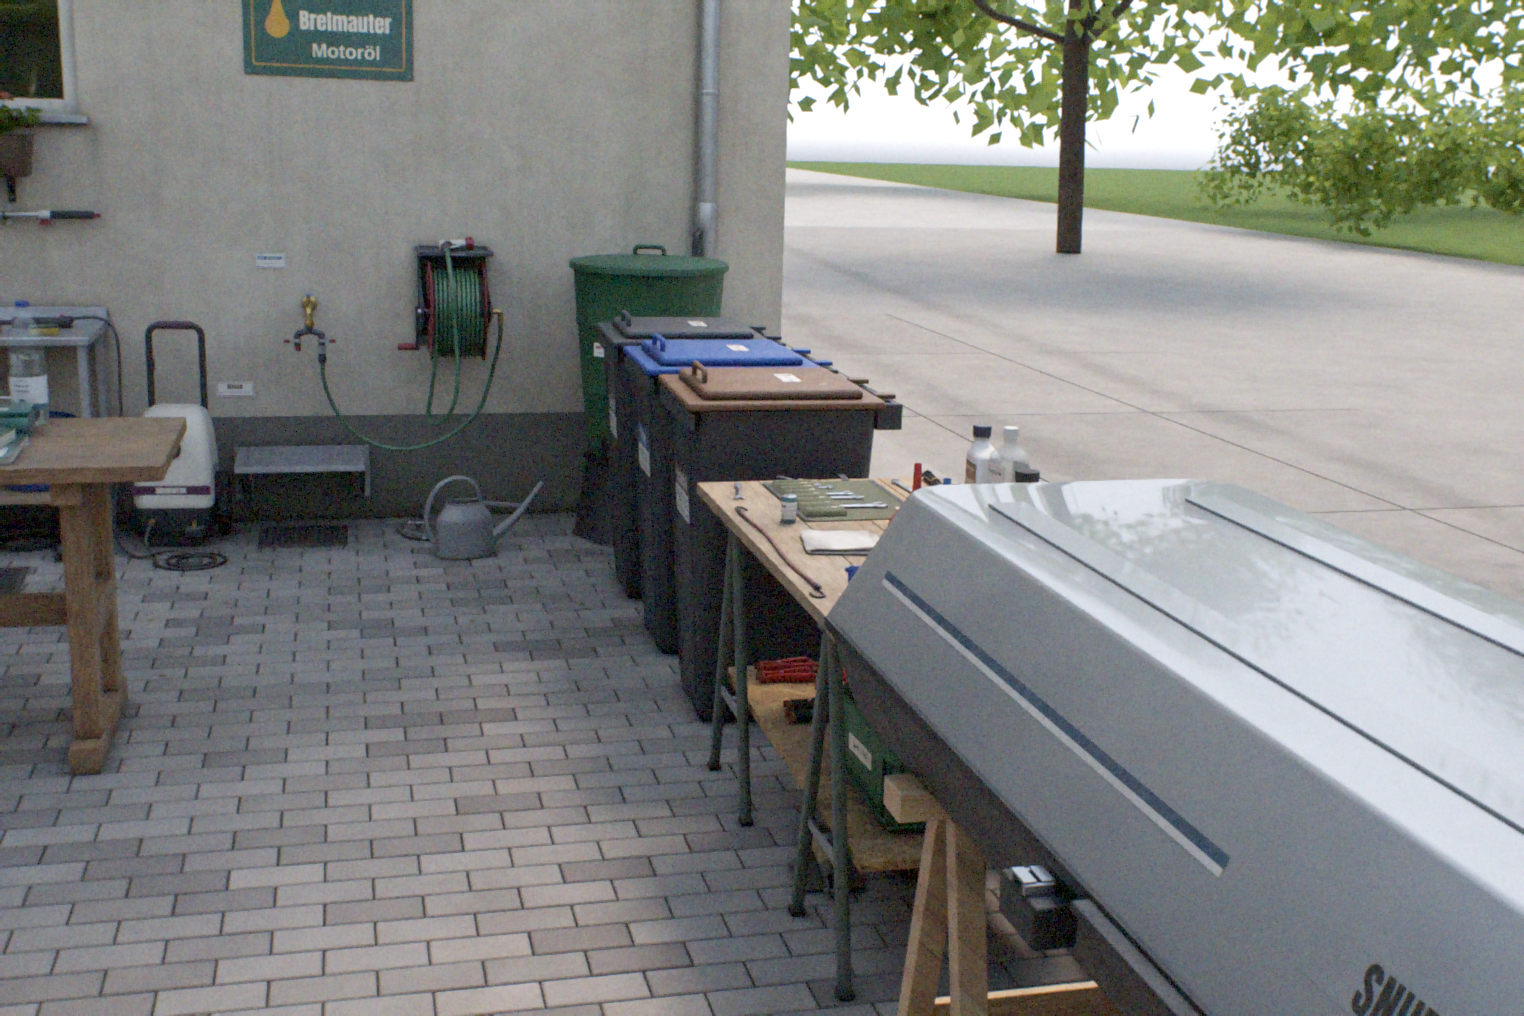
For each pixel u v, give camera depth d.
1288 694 1.650
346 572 5.869
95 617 4.057
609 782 4.088
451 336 6.212
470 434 6.694
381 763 4.165
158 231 6.233
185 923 3.322
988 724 2.015
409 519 6.548
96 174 6.136
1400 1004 1.273
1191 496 2.537
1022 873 1.775
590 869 3.614
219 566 5.900
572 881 3.556
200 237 6.274
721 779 4.133
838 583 3.191
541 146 6.505
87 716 4.070
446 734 4.370
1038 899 1.749
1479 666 1.756
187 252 6.275
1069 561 2.134
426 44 6.315
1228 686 1.669
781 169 6.759
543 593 5.684
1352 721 1.564
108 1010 2.996
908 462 5.284
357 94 6.295
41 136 6.062
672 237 6.713
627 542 5.580
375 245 6.437
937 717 2.142
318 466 6.180
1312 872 1.414
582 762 4.209
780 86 6.682
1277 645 1.808
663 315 6.118
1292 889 1.429
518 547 6.280
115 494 6.154
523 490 6.800
